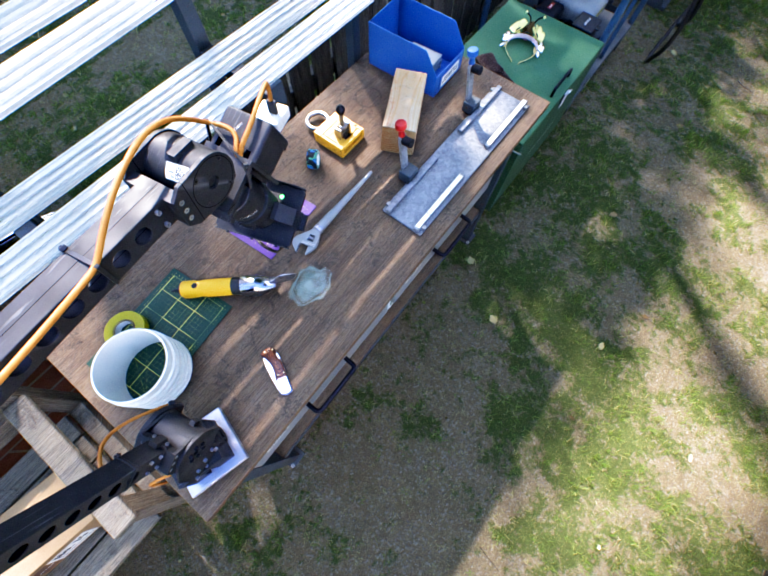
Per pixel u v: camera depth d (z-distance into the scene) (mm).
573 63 1547
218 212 423
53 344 304
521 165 1781
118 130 650
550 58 1556
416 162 1011
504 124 1035
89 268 305
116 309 854
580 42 1592
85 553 994
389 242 923
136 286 874
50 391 1078
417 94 979
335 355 822
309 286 878
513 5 1672
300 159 1010
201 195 361
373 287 880
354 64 1139
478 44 1581
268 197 482
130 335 750
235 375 804
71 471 891
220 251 909
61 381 1243
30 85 426
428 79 1055
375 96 1093
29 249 573
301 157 1012
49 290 296
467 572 1339
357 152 1020
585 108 2119
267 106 466
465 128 1036
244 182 414
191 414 775
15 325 282
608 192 1926
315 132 1000
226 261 900
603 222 1860
